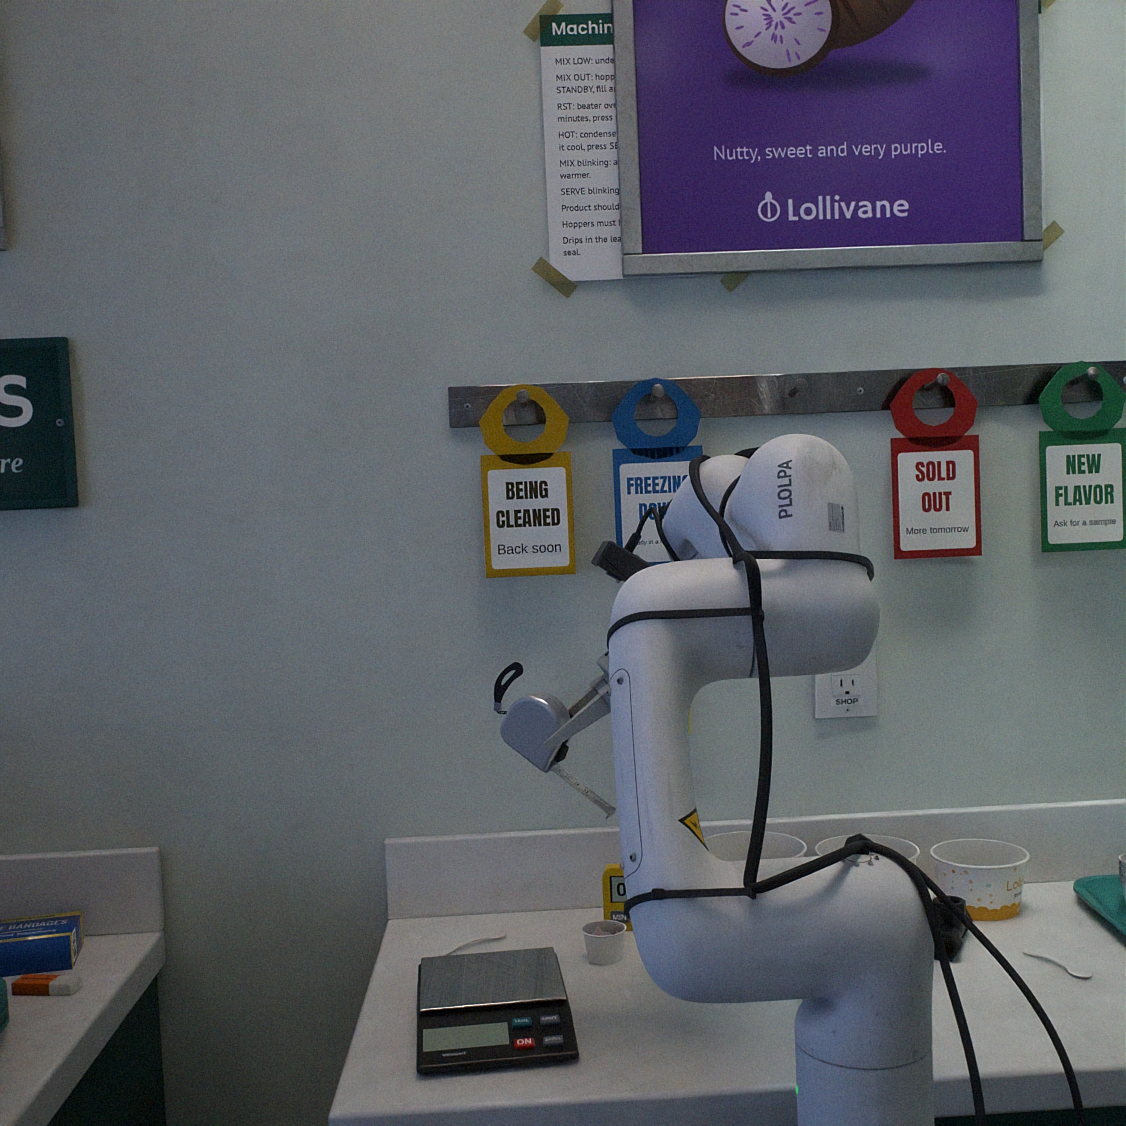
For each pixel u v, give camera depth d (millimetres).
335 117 1390
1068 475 1416
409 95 1392
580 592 1431
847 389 1424
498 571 1398
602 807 1074
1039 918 1342
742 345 1423
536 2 1393
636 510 1397
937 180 1414
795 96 1402
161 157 1384
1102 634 1460
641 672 804
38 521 1400
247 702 1421
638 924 758
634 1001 1177
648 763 778
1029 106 1408
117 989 1261
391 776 1433
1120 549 1455
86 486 1400
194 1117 1444
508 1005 1121
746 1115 1007
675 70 1394
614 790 1445
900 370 1426
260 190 1391
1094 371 1381
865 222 1413
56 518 1400
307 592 1417
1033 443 1444
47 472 1384
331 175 1393
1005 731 1461
